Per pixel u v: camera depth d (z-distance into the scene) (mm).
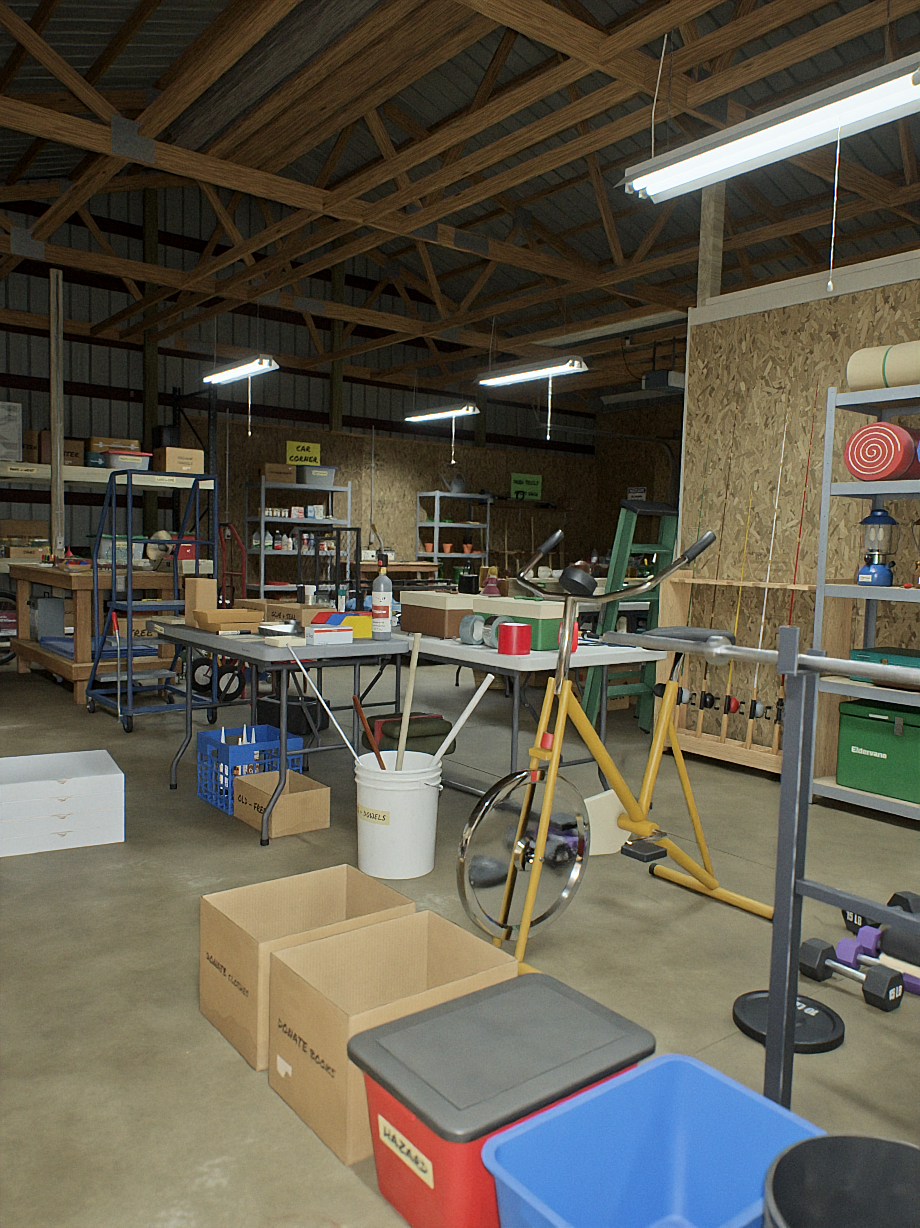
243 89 4588
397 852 3040
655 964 2481
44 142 8150
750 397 4828
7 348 9379
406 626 3861
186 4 6307
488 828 2350
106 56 6721
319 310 8566
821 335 4503
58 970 2354
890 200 5501
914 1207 1168
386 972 2046
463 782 4314
